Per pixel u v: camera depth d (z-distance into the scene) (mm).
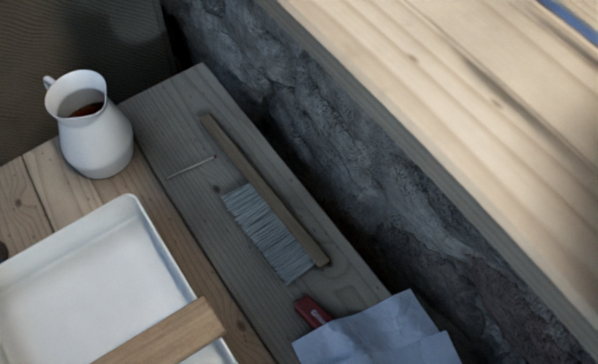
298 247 845
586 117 250
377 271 1053
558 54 273
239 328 784
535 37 280
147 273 826
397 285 974
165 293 808
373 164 858
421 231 800
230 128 985
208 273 831
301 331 781
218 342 764
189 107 1014
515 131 245
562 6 206
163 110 1010
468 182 231
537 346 644
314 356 756
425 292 867
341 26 283
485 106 253
